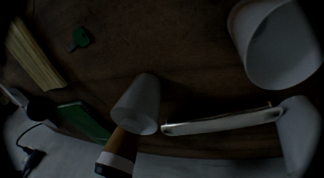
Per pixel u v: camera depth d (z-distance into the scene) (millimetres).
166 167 335
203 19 91
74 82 187
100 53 135
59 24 115
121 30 111
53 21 112
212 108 163
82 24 112
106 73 157
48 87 198
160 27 103
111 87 175
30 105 236
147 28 106
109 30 113
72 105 224
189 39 105
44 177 369
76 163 403
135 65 138
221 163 301
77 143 480
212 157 297
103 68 151
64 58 152
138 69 142
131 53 128
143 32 109
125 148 181
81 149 451
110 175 147
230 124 145
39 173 386
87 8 99
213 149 258
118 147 177
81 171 374
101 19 106
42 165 417
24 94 281
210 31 96
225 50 105
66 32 121
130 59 134
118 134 196
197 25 95
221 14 84
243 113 128
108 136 300
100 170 150
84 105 228
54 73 164
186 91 151
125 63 139
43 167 408
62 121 366
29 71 181
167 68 133
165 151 321
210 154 283
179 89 151
